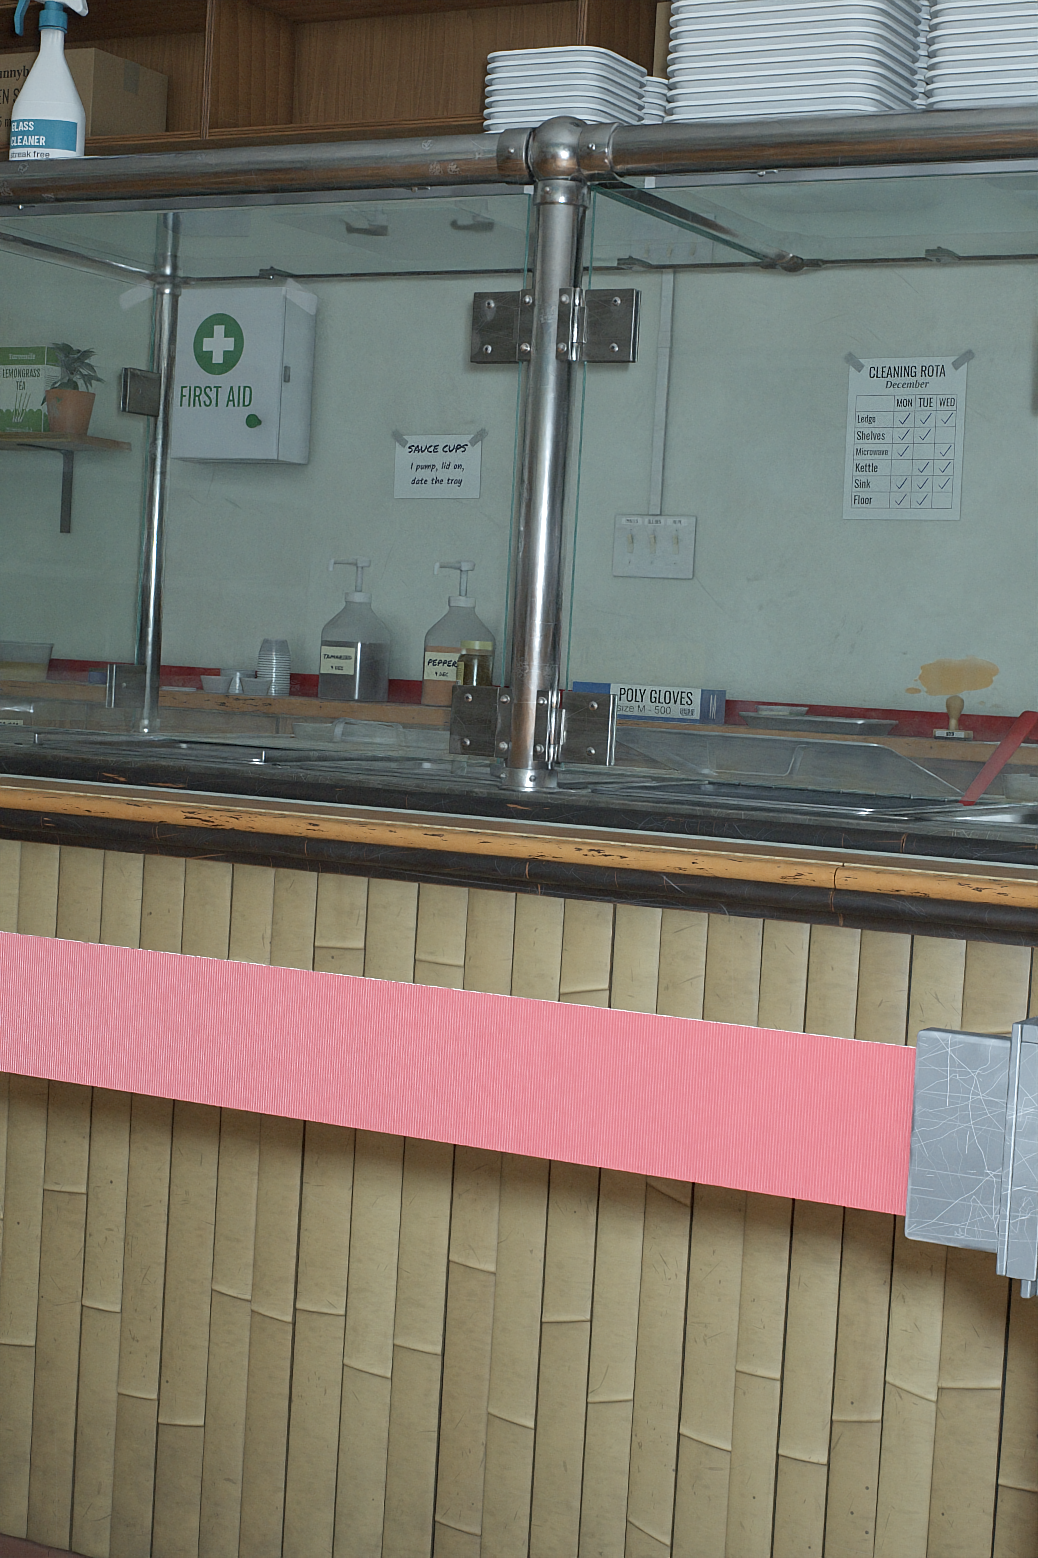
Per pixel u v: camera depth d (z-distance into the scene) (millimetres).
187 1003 856
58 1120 2692
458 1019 806
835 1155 746
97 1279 2671
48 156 3052
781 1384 2308
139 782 2787
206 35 4851
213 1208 2602
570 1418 2406
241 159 2772
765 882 2263
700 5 2593
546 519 2603
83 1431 2684
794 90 2546
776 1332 2305
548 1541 2418
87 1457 2681
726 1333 2329
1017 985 2196
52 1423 2700
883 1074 738
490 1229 2447
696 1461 2345
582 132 2574
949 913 2175
